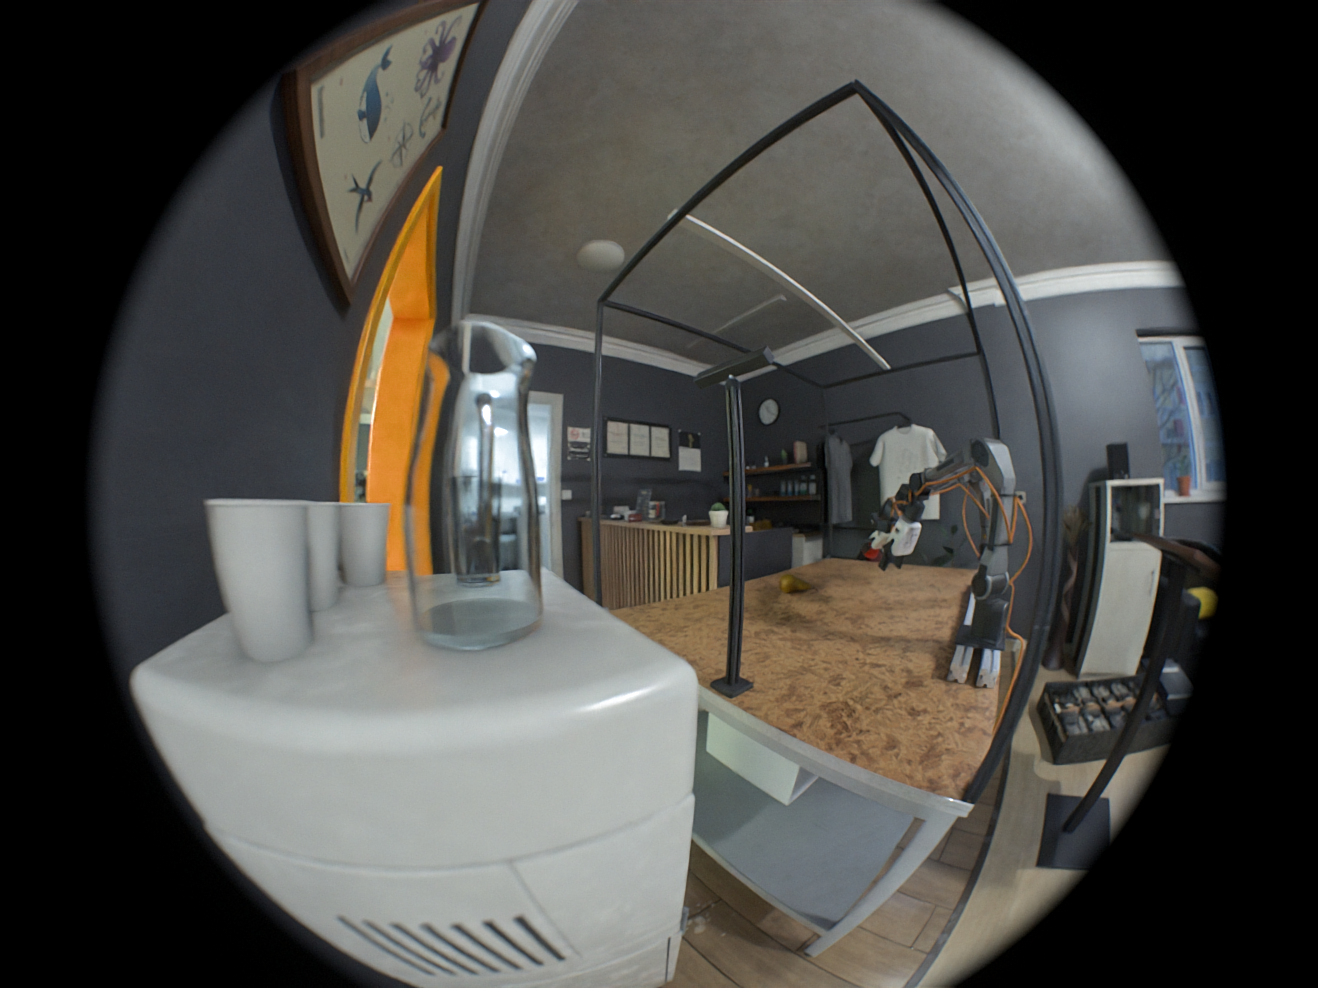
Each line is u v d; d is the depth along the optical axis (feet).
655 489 10.701
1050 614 0.417
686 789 0.450
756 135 2.493
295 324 0.644
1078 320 1.989
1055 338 2.770
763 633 2.611
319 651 0.314
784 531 5.439
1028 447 3.900
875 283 5.534
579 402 9.304
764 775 2.279
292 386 0.749
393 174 0.833
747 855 1.476
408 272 2.622
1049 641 3.064
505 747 0.297
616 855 0.359
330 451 1.256
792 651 2.192
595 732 0.362
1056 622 3.006
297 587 0.304
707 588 4.731
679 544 5.259
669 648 2.426
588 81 1.608
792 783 2.001
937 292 5.016
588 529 8.796
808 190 3.409
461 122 1.286
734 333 9.122
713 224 4.650
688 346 10.043
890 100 1.084
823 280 5.931
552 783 0.321
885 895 0.454
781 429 10.601
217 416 0.307
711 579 4.599
